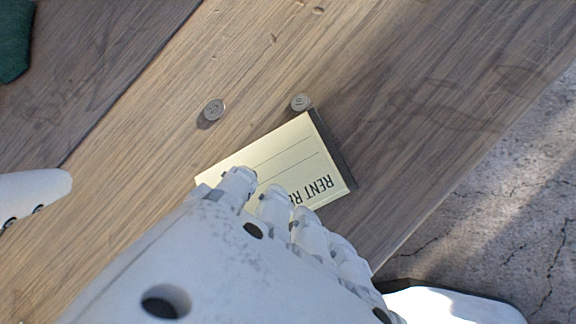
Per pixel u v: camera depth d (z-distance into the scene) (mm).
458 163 205
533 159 958
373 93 241
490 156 1004
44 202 88
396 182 217
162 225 56
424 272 982
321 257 100
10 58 436
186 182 285
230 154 275
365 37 258
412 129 223
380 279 1023
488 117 206
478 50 221
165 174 297
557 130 956
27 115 416
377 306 81
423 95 227
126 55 370
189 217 60
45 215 345
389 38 249
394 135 226
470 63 220
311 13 286
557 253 875
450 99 219
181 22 350
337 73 258
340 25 270
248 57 299
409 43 242
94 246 305
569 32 203
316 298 59
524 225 921
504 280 902
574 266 853
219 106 293
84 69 396
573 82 975
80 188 336
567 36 202
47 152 374
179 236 50
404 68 238
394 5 256
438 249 986
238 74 298
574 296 836
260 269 55
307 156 230
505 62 212
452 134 212
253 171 150
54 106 398
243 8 320
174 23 354
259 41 300
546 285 864
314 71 267
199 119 300
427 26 240
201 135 294
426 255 993
